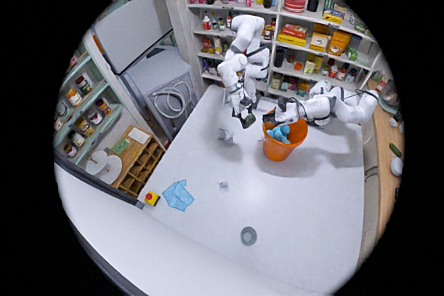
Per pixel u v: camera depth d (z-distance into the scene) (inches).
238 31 30.68
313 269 28.81
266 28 57.83
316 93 37.20
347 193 36.28
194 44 76.10
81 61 30.30
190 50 74.82
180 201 37.93
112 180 43.33
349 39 50.44
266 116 31.80
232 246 32.42
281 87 78.93
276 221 34.49
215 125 49.67
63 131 30.35
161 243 16.00
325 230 32.55
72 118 32.24
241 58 28.63
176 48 127.03
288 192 37.67
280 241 32.29
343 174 38.89
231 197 37.89
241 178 40.21
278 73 77.59
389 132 42.45
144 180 59.72
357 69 62.69
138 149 49.82
